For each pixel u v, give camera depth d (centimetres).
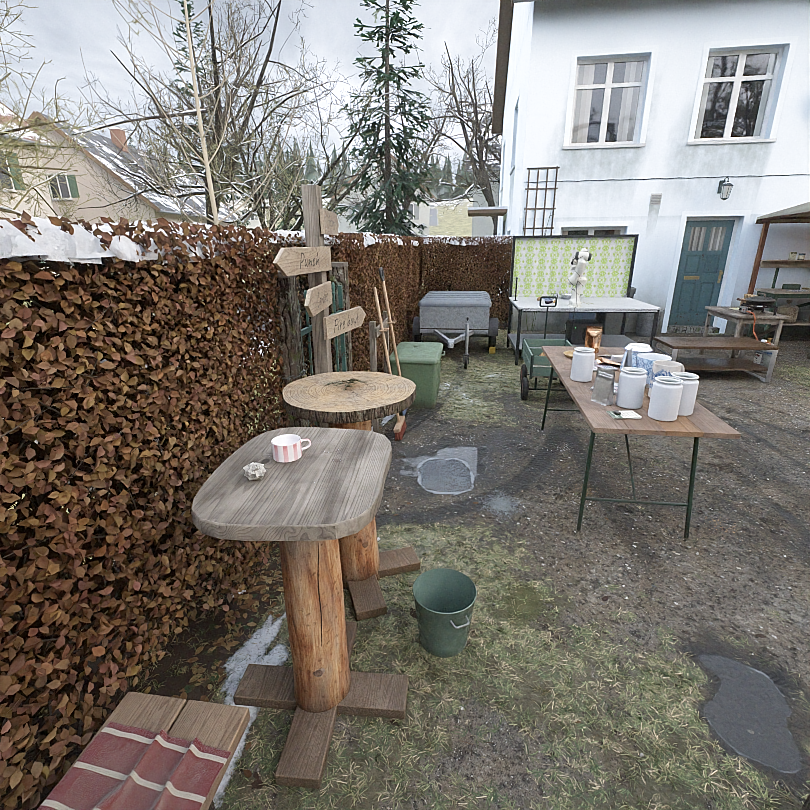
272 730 169.1
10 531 113.7
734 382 570.1
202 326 187.4
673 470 355.4
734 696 179.8
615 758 158.8
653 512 301.2
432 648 197.4
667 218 814.2
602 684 185.2
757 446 394.8
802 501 311.9
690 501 267.3
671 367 269.0
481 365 659.8
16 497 115.1
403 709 171.0
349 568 234.6
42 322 120.1
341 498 130.3
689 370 623.9
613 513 300.6
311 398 201.4
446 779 153.1
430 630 193.1
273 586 239.2
